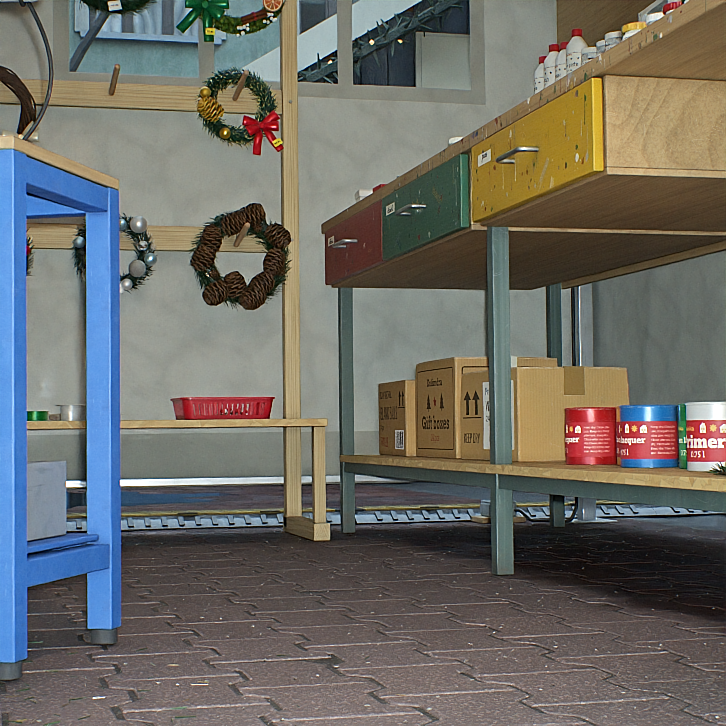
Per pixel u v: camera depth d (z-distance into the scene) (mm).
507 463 3005
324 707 1592
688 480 2164
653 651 1958
